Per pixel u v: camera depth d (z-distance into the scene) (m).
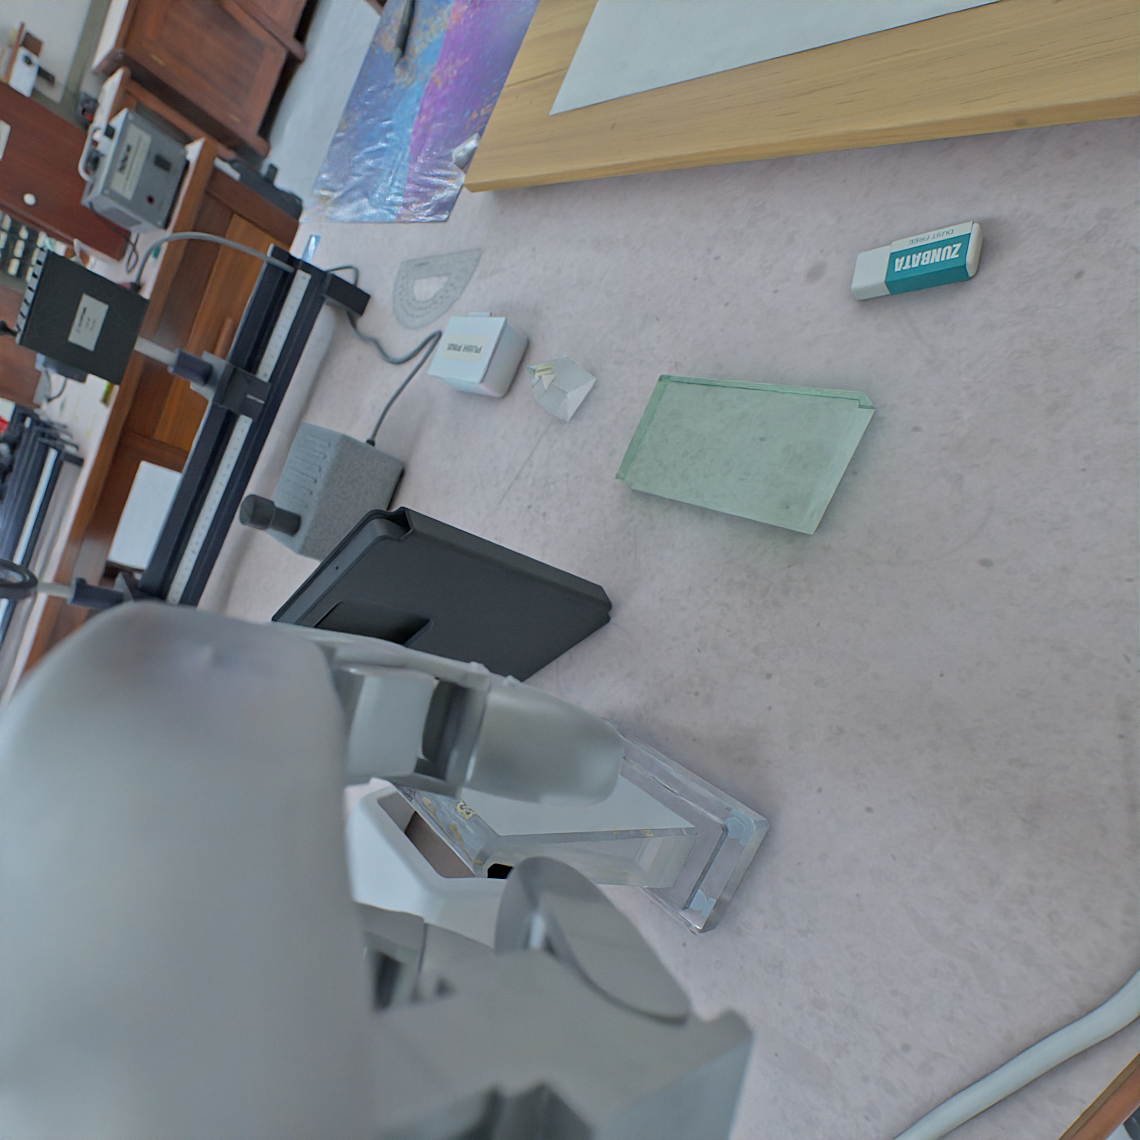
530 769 0.127
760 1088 0.260
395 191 0.638
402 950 0.129
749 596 0.304
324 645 0.112
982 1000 0.219
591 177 0.421
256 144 3.515
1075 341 0.237
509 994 0.071
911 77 0.277
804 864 0.265
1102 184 0.241
